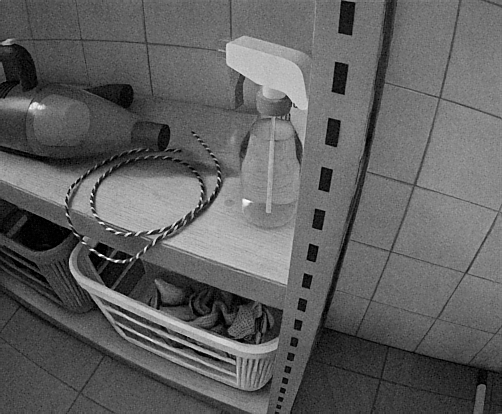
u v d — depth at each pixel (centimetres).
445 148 51.9
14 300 94.7
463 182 53.8
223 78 59.9
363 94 22.2
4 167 51.3
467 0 37.5
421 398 76.2
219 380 70.7
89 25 62.2
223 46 33.9
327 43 21.1
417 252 66.0
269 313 76.3
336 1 19.2
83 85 72.3
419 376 80.3
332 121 24.2
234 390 70.5
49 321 83.8
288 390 52.5
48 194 46.8
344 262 74.9
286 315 39.9
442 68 44.9
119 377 81.4
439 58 44.3
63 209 45.6
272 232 42.2
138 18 58.0
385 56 46.2
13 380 77.5
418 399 76.1
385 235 66.7
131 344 77.3
